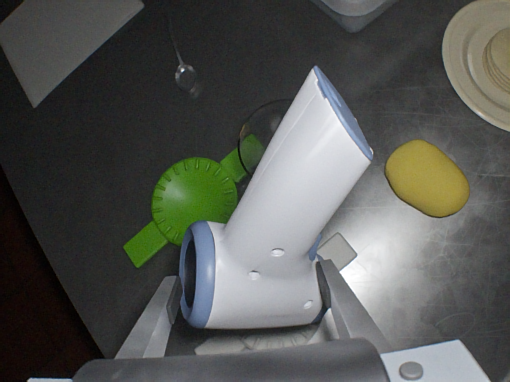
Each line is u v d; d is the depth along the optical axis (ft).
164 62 1.679
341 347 0.262
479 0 1.371
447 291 1.262
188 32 1.687
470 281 1.252
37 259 4.638
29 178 1.714
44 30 1.881
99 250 1.561
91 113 1.708
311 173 0.468
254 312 0.672
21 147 1.763
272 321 0.727
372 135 1.426
